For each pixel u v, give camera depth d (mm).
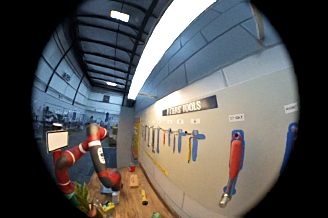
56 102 2398
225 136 186
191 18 108
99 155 303
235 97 178
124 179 547
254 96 125
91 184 288
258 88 114
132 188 443
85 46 3431
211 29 260
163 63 779
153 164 577
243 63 155
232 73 195
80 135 3153
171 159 381
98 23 2252
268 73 82
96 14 1526
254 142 106
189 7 81
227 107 198
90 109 8583
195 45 372
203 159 227
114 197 232
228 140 174
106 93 10609
